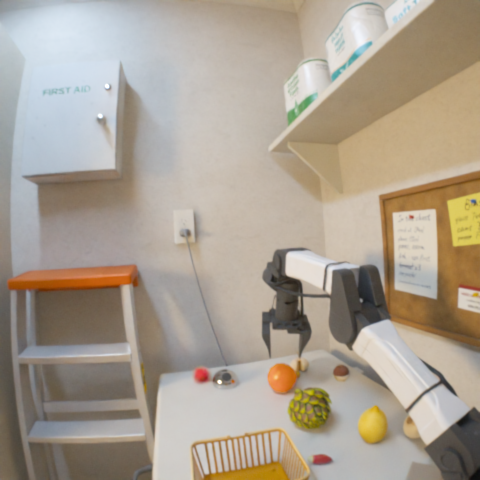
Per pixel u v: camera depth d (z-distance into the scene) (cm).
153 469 44.6
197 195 102.7
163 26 101.2
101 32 94.7
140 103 98.4
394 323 75.9
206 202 103.4
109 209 94.8
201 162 103.4
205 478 41.3
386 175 76.7
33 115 76.8
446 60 44.7
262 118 109.9
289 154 112.0
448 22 34.2
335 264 52.8
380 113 72.4
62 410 75.2
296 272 62.4
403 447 44.2
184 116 102.4
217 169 104.8
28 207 87.2
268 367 91.7
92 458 87.6
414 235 66.7
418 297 65.9
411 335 69.1
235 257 105.2
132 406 81.3
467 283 51.7
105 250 94.0
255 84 109.8
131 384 93.8
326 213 112.0
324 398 59.6
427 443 29.8
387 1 63.1
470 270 50.9
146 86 99.1
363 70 51.4
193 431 57.2
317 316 112.4
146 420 73.2
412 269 67.8
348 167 94.8
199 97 104.0
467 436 26.1
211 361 101.4
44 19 88.4
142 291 96.6
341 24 60.4
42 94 77.6
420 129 62.2
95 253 93.1
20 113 86.6
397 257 73.2
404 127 67.4
